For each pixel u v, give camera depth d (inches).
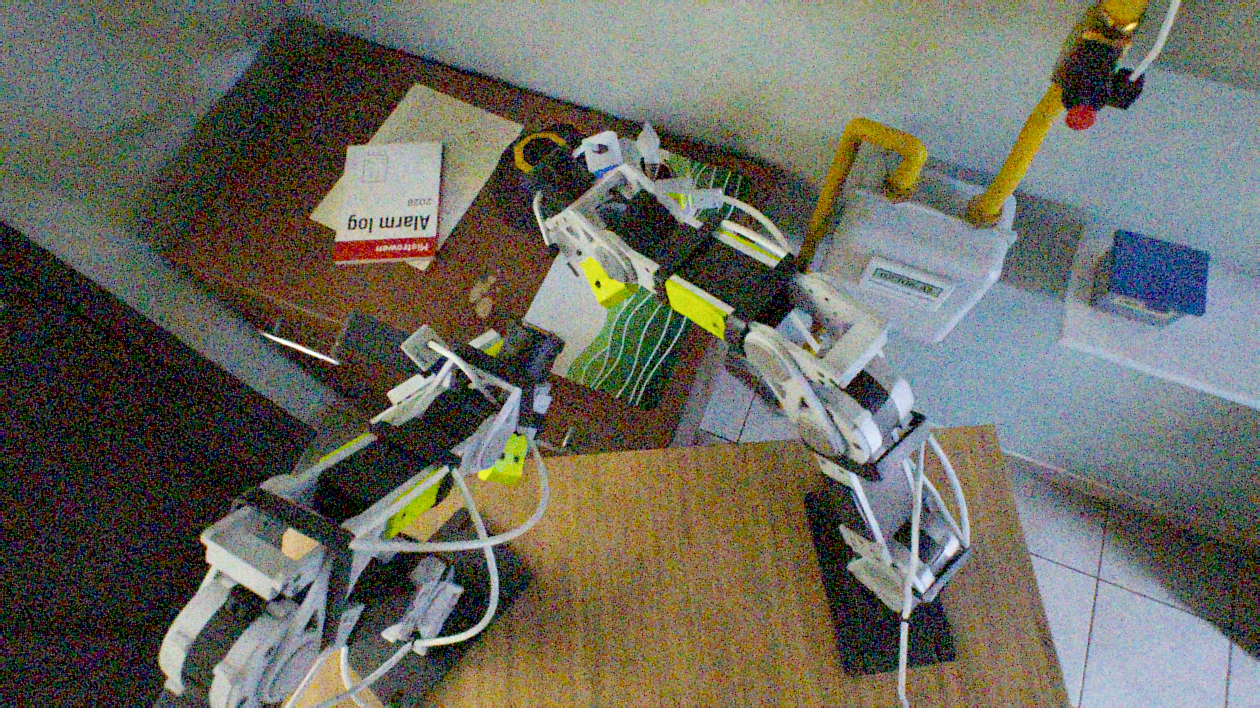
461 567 33.65
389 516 19.69
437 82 47.25
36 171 38.74
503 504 35.16
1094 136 34.61
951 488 35.18
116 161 42.90
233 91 49.24
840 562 33.17
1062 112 34.11
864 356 20.28
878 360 22.12
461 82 47.23
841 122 39.96
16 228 38.77
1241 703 62.61
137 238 46.06
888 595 29.18
